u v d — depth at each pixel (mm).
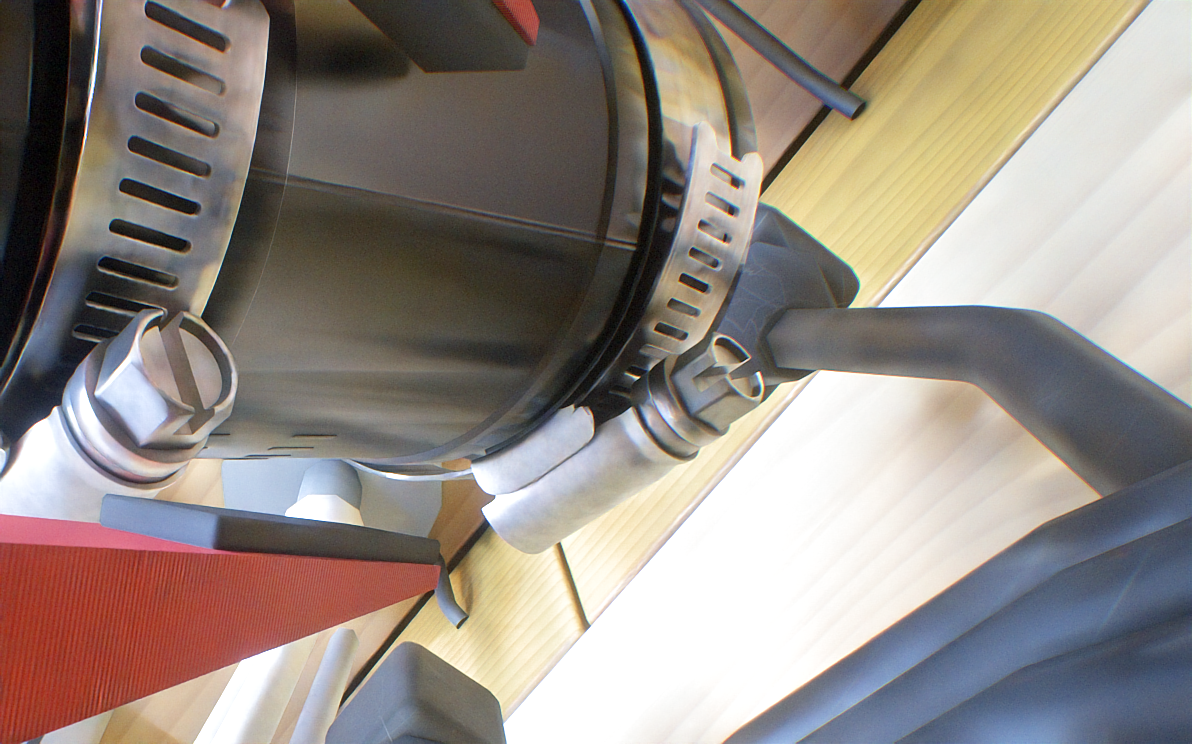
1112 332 195
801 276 183
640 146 117
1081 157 234
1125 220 210
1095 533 84
